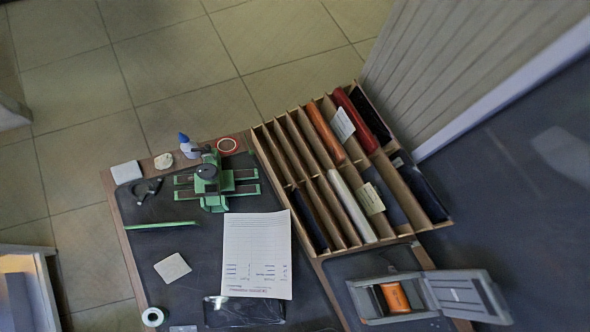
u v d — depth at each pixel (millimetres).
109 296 1375
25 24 1977
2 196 1613
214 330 574
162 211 659
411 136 483
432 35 363
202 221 640
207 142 697
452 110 383
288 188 593
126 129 1627
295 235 604
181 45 1744
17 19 2002
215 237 626
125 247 650
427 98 415
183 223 572
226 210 640
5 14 2034
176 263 610
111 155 1592
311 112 558
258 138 666
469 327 521
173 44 1754
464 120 357
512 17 273
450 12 329
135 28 1833
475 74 332
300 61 1599
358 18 1629
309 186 561
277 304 562
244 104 1570
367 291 509
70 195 1557
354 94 546
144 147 1579
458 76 353
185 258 622
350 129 519
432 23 356
